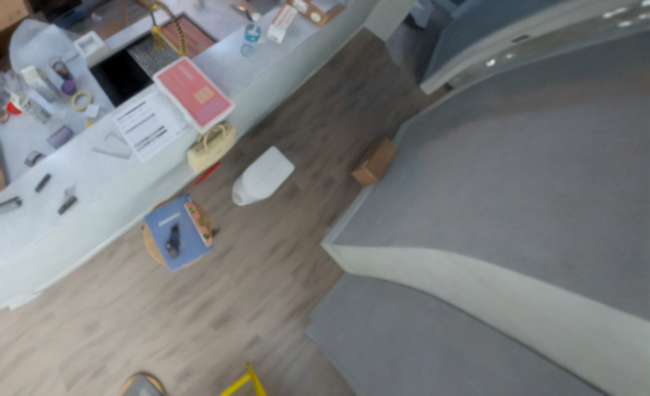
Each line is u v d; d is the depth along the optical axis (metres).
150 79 1.524
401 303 0.851
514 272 0.503
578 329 0.503
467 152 0.868
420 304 0.791
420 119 1.724
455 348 0.664
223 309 1.424
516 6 1.632
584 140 0.642
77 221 0.862
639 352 0.466
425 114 1.684
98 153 0.772
